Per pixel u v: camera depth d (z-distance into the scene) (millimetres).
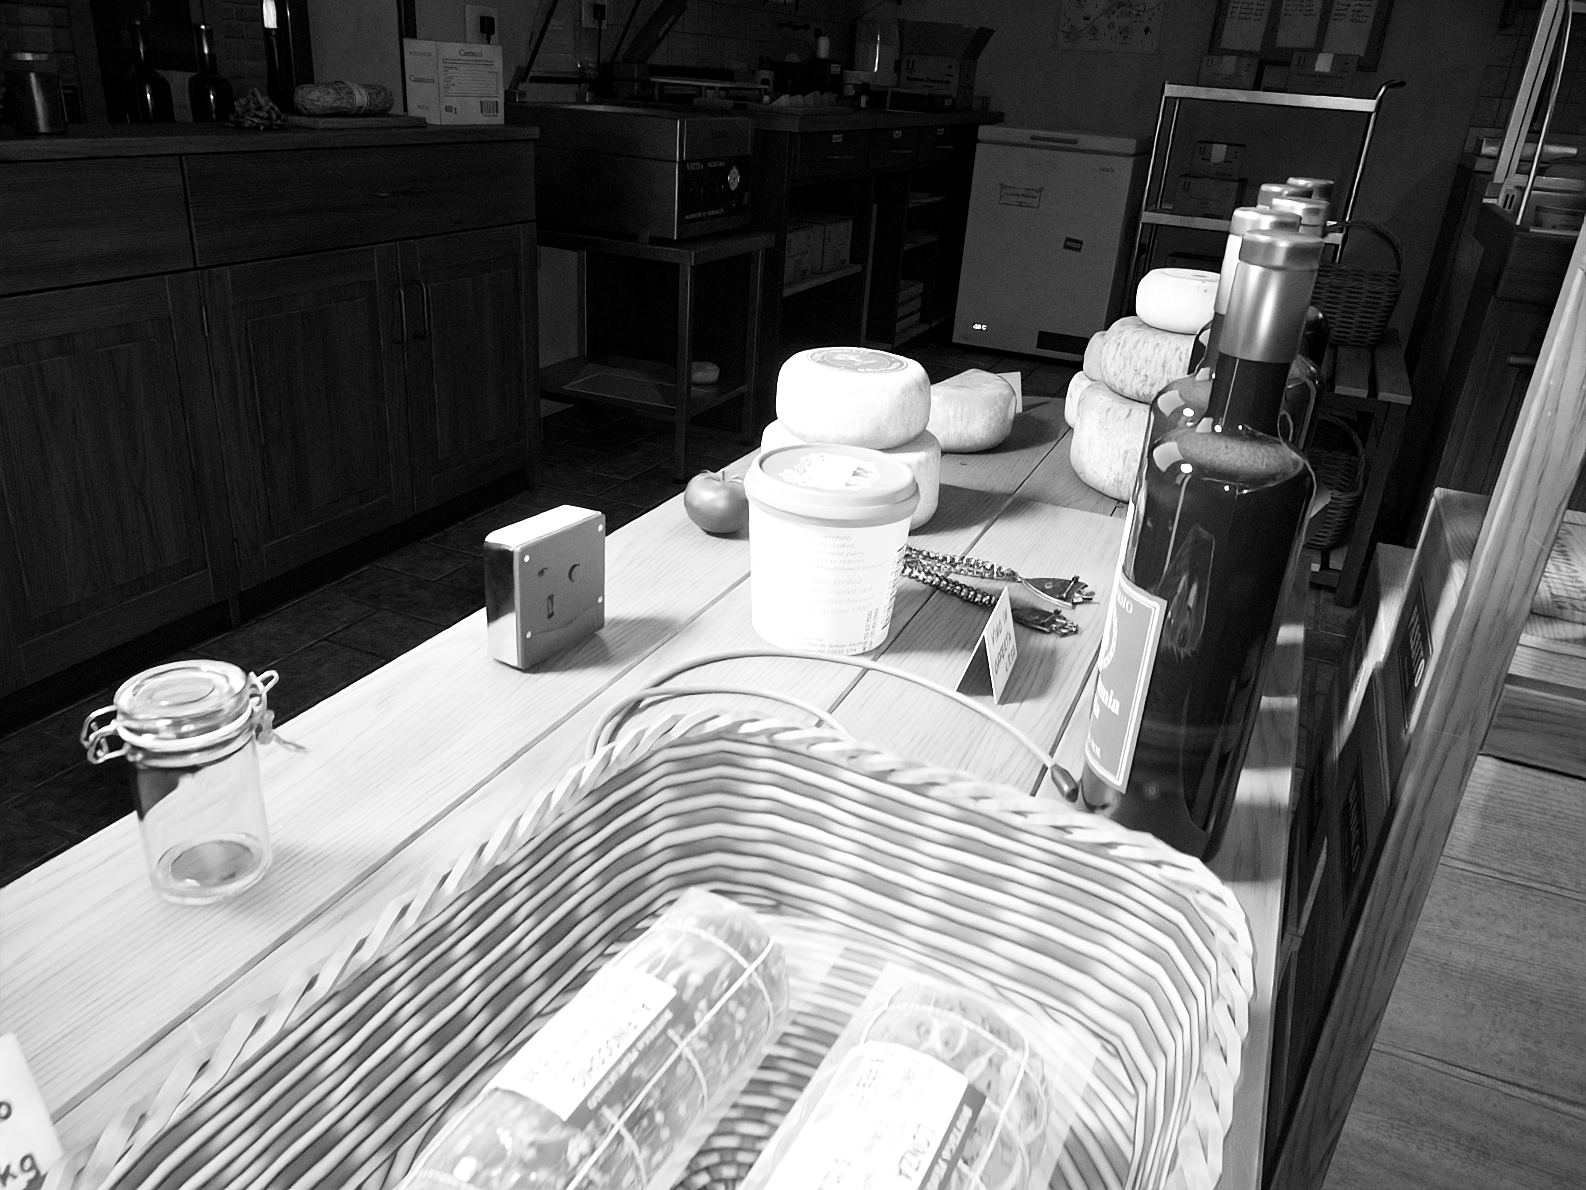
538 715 676
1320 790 1396
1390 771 947
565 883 475
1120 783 567
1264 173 4704
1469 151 4392
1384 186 4557
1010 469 1260
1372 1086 946
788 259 3454
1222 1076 350
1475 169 3924
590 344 3574
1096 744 579
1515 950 862
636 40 3382
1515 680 739
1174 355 1120
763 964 424
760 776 529
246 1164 348
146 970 474
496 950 442
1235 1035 365
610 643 764
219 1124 337
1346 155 4571
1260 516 498
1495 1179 930
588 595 751
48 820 1640
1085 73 4833
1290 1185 921
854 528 724
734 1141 412
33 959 476
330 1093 375
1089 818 468
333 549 2347
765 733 521
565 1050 366
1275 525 501
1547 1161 906
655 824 518
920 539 972
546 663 733
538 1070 358
